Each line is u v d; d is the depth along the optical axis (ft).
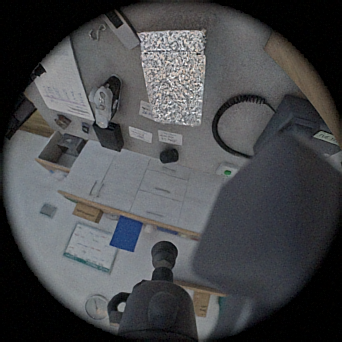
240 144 1.519
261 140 1.275
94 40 0.917
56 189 6.362
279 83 0.908
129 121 1.641
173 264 0.402
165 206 5.133
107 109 1.219
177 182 5.574
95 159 5.573
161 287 0.245
